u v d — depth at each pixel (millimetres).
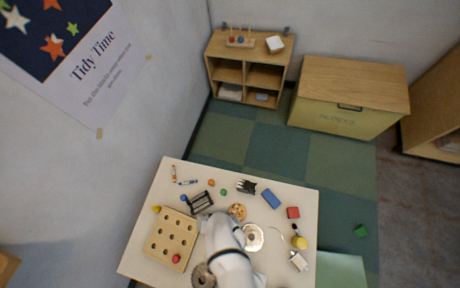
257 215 848
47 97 514
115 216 887
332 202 1285
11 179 480
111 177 807
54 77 519
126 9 691
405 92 1123
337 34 1213
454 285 1034
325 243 1187
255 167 1459
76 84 579
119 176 852
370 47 1221
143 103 896
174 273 788
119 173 848
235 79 1484
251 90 1713
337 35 1219
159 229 849
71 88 568
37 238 573
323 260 924
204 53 1313
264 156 1489
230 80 1485
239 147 1550
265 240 801
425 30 1053
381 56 1249
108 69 674
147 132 976
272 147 1515
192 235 815
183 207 903
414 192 1256
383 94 1135
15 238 518
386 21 1072
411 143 1225
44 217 579
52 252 629
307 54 1400
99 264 856
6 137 453
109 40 652
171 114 1167
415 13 1002
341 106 1185
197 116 1581
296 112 1374
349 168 1371
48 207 584
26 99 473
